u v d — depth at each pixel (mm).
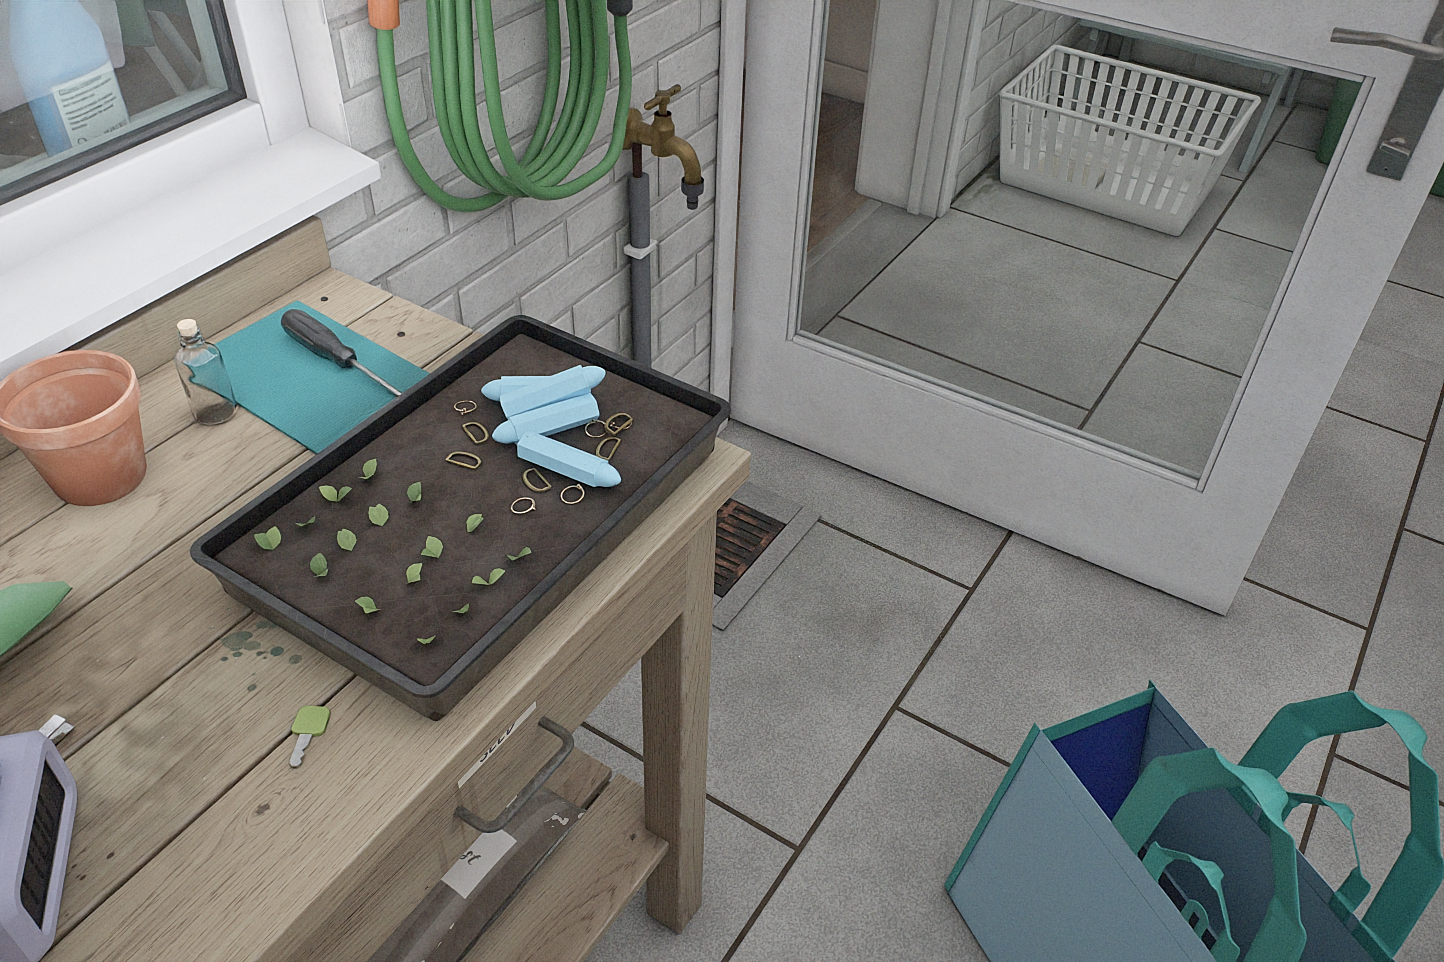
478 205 1461
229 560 902
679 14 1706
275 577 890
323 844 777
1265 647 2001
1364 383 2564
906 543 2160
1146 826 1274
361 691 869
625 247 1816
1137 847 1300
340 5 1192
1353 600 2088
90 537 976
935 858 1690
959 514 2221
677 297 2031
